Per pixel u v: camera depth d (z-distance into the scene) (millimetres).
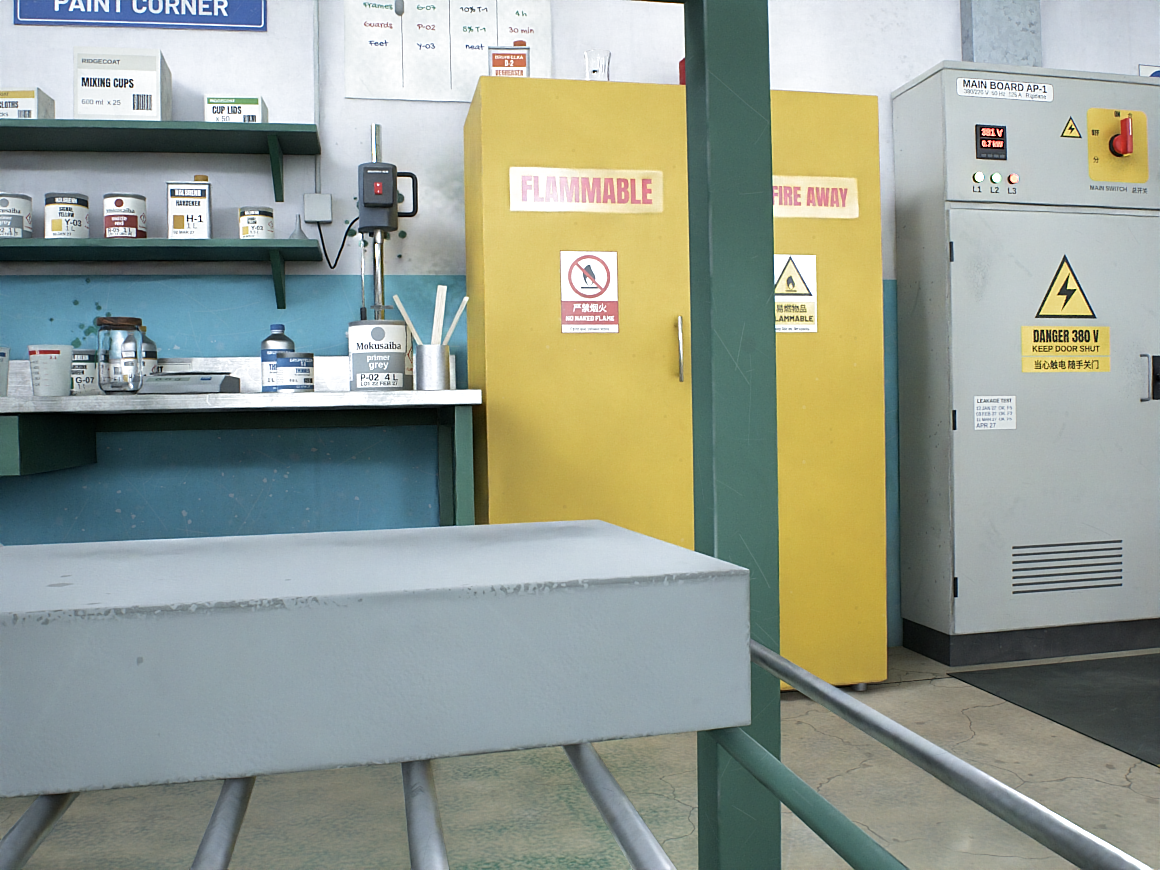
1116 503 3148
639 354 2650
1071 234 3102
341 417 2917
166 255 2792
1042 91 3078
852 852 210
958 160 3023
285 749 256
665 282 2661
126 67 2645
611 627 278
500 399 2580
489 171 2565
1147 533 3174
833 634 2771
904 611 3328
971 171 3032
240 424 2861
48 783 241
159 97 2666
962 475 3038
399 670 263
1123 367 3146
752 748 273
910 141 3216
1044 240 3083
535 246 2592
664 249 2659
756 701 532
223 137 2746
